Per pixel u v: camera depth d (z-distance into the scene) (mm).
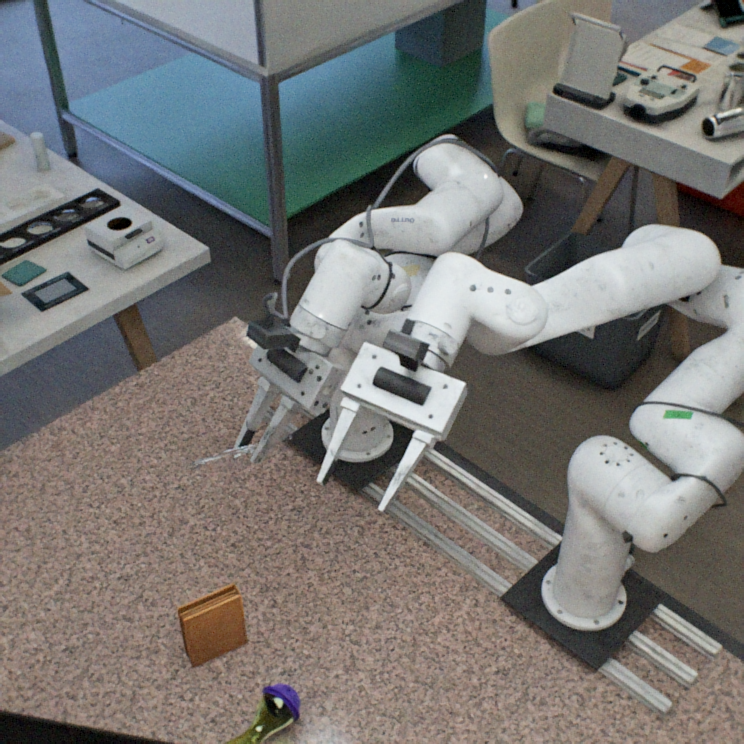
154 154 3746
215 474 1801
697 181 2790
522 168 4124
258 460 1423
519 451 2964
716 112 2905
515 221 1702
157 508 1743
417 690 1489
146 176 4076
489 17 4646
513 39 3338
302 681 1499
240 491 1771
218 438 1866
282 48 2994
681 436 1343
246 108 4006
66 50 4923
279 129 3167
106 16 5216
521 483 2873
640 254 1305
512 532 1705
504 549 1654
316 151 3763
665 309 3136
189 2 3351
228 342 2066
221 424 1893
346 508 1743
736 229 3805
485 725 1448
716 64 3128
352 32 3181
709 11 3423
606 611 1539
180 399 1942
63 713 1461
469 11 4232
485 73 4232
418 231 1517
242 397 1946
